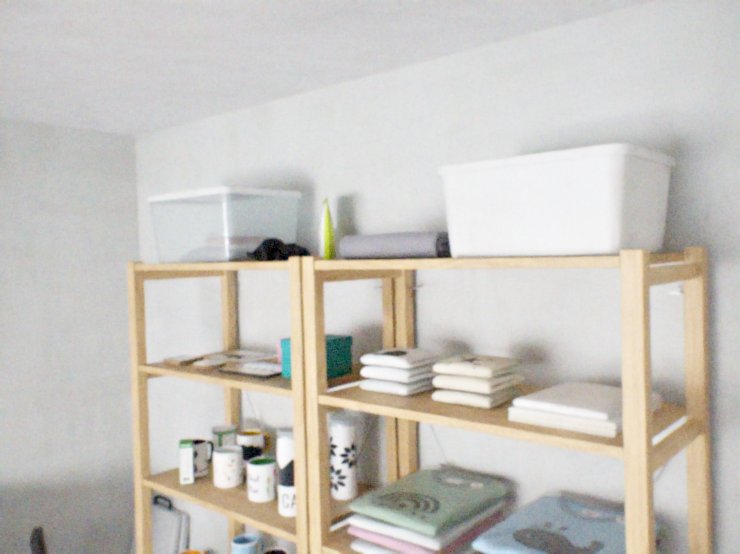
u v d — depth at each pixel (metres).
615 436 1.091
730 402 1.278
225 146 2.261
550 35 1.482
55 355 2.398
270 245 1.722
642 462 1.006
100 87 1.890
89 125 2.418
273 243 1.725
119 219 2.584
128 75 1.773
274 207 2.111
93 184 2.505
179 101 2.076
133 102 2.077
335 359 1.658
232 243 1.829
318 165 1.974
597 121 1.421
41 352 2.361
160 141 2.518
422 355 1.463
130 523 2.624
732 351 1.272
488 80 1.588
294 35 1.479
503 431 1.164
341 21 1.398
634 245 1.125
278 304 2.118
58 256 2.406
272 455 2.168
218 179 2.295
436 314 1.716
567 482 1.500
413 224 1.752
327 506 1.490
